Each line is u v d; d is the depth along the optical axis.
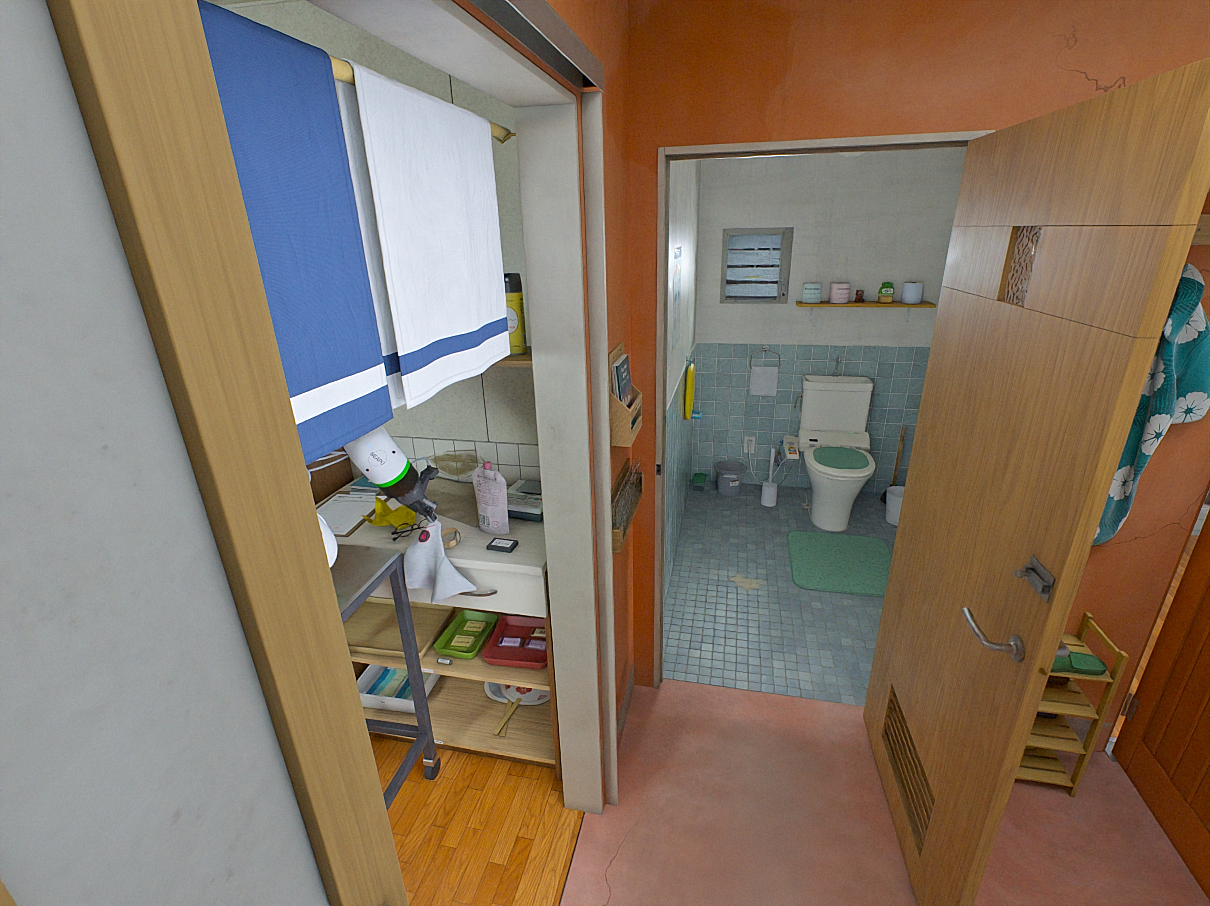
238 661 0.369
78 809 0.281
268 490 0.368
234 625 0.365
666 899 1.562
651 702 2.212
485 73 0.863
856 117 1.461
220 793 0.362
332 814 0.450
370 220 0.780
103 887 0.295
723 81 1.494
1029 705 1.066
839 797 1.829
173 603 0.323
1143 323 0.811
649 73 1.523
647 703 2.208
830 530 3.416
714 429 3.978
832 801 1.817
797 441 3.577
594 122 1.123
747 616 2.689
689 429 3.694
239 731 0.374
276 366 0.369
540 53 0.883
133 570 0.300
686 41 1.479
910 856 1.578
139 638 0.306
